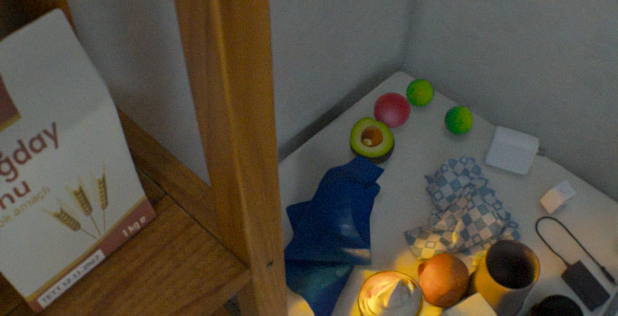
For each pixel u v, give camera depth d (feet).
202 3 0.764
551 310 2.228
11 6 1.487
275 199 1.216
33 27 0.984
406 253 2.677
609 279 2.558
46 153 1.004
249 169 1.063
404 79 3.506
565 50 2.886
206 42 0.823
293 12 2.607
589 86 2.903
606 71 2.766
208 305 1.270
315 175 2.985
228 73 0.856
